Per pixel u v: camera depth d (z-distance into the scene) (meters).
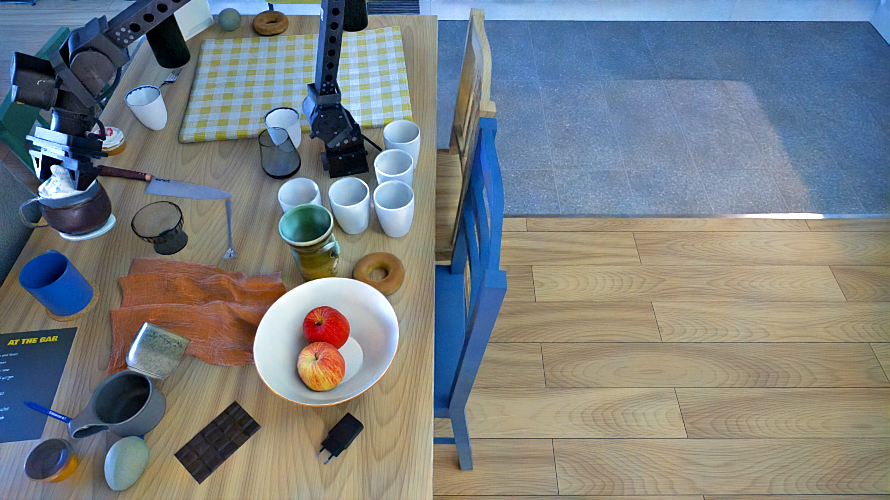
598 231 2.160
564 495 1.572
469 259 1.231
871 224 2.188
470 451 1.500
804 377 1.793
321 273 1.063
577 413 1.717
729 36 2.990
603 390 1.763
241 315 1.018
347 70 1.514
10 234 1.211
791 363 1.823
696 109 2.614
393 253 1.149
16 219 1.225
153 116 1.325
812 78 2.766
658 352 1.845
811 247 2.117
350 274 1.116
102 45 0.868
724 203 2.252
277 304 0.966
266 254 1.145
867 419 1.710
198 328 1.031
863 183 2.325
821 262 2.074
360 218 1.132
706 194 2.283
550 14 3.042
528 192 2.284
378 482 0.874
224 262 1.133
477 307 0.927
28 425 0.926
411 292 1.091
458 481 1.593
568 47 2.919
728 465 1.624
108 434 0.918
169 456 0.897
